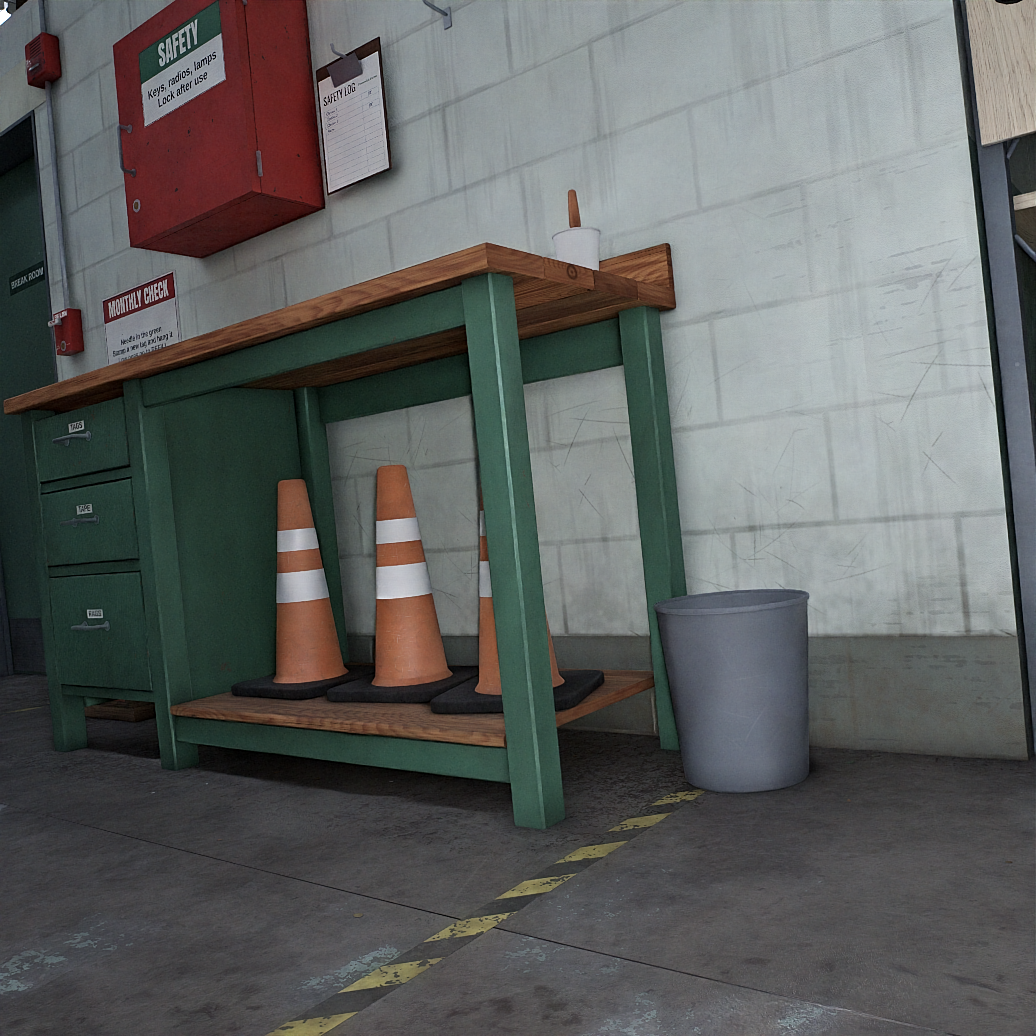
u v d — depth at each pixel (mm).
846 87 1640
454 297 1500
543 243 2046
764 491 1781
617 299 1730
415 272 1494
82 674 2262
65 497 2256
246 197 2309
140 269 2975
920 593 1622
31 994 1051
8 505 3953
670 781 1630
